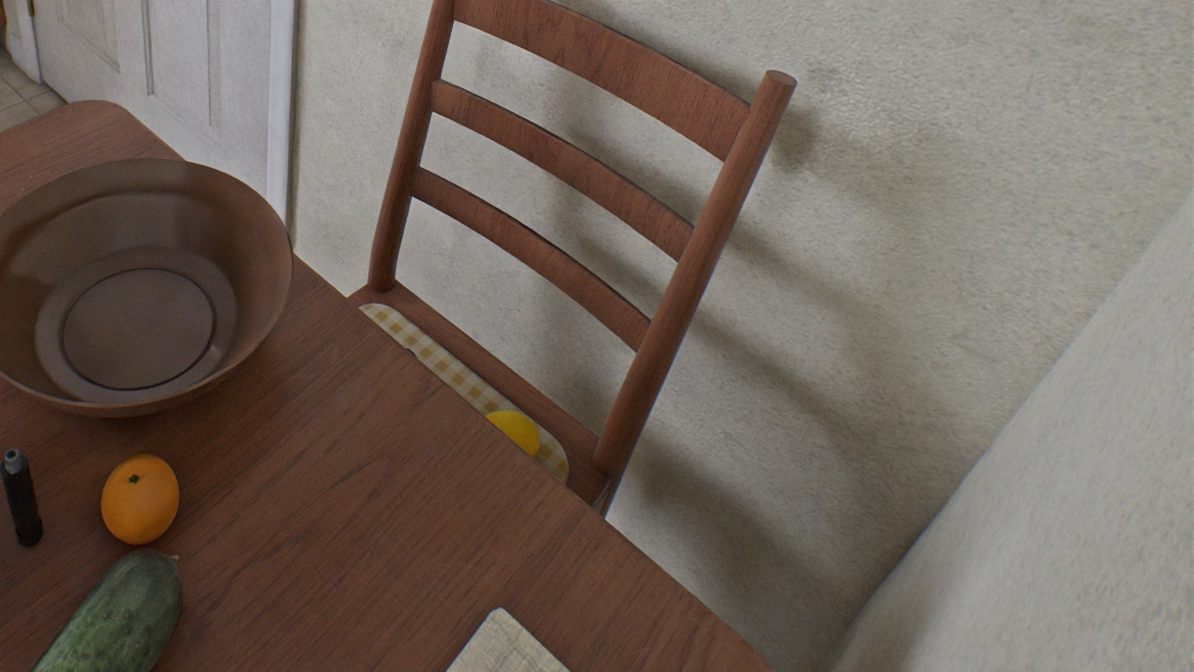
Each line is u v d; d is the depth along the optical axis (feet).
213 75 5.153
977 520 2.139
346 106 4.278
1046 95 2.165
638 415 2.942
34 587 1.767
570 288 3.105
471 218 3.348
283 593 1.788
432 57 3.222
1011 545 1.711
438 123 3.833
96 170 2.452
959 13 2.240
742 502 3.324
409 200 3.526
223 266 2.429
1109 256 2.186
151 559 1.674
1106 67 2.059
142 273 2.434
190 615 1.743
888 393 2.740
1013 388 2.462
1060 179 2.205
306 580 1.811
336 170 4.532
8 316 2.179
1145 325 1.725
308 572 1.825
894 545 2.912
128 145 2.906
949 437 2.646
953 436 2.636
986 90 2.256
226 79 5.023
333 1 4.069
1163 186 2.058
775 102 2.412
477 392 3.282
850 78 2.493
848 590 3.110
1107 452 1.481
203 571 1.813
